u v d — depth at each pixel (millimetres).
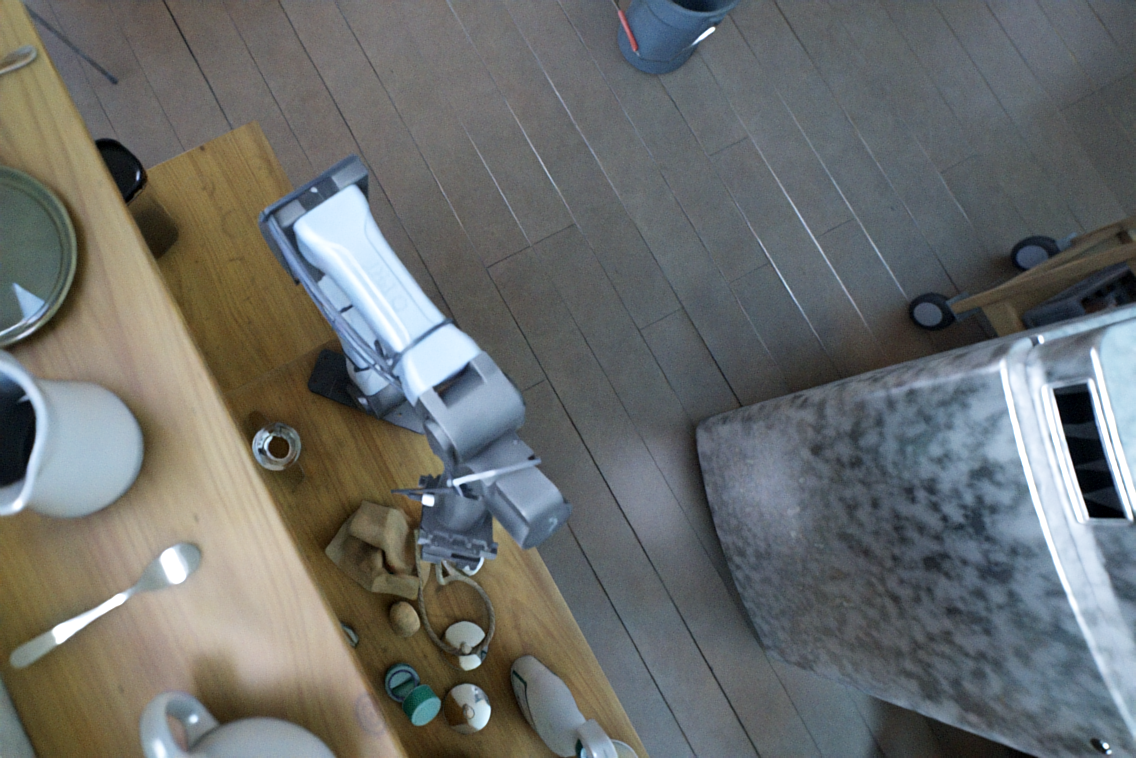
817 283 1853
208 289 1110
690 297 1834
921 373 1055
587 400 1789
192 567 424
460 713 839
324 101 1863
